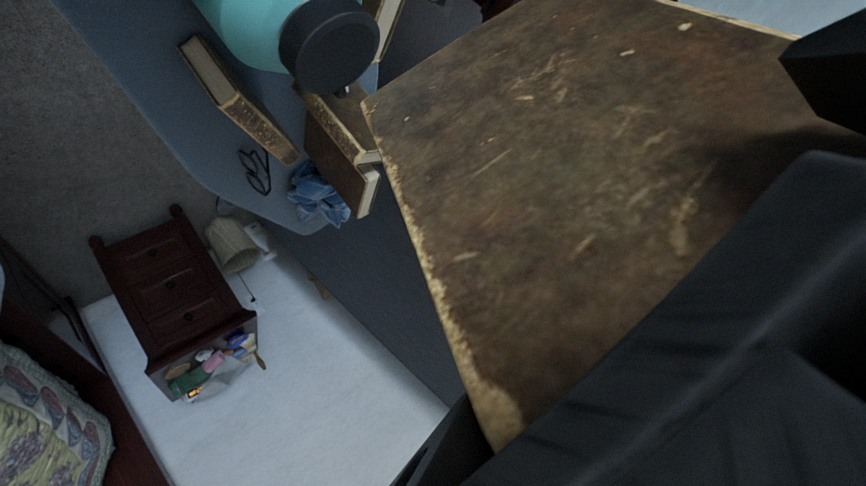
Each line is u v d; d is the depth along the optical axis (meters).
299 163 0.821
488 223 0.105
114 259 1.559
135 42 0.418
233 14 0.261
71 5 0.353
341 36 0.269
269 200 0.852
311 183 0.810
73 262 1.612
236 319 1.595
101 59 0.410
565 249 0.089
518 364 0.078
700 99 0.097
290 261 2.411
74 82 1.092
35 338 1.156
